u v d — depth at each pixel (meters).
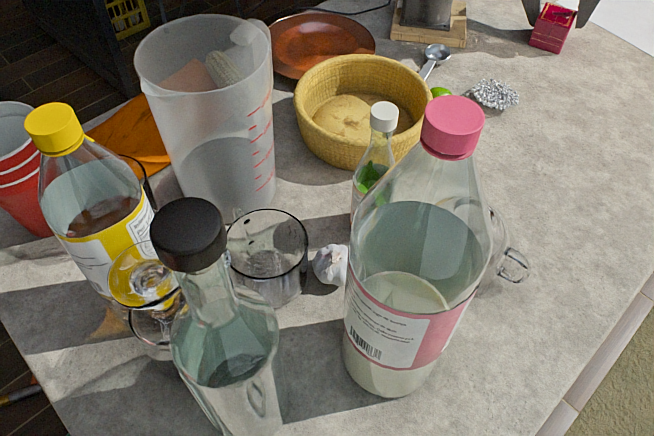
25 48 2.373
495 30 0.913
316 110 0.764
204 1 2.634
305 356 0.535
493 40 0.893
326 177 0.689
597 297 0.581
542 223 0.646
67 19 2.128
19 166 0.513
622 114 0.778
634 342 1.505
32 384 1.377
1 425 1.331
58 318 0.556
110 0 2.425
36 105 2.122
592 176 0.697
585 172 0.701
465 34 0.873
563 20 0.842
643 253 0.619
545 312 0.569
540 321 0.562
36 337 0.542
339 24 0.884
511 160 0.713
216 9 2.587
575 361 0.534
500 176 0.694
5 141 0.576
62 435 1.320
